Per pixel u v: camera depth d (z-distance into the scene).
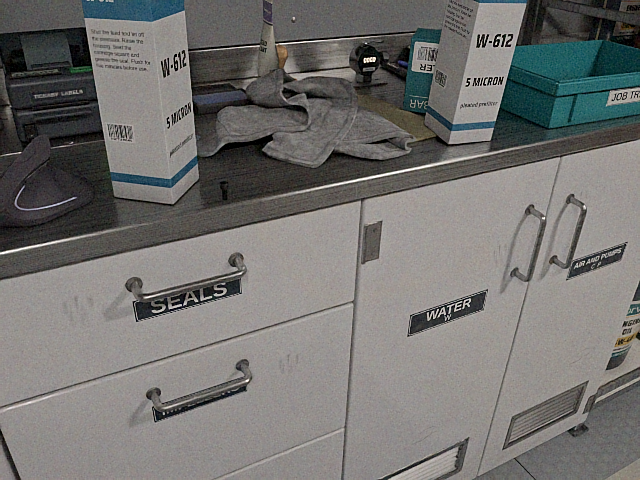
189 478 0.822
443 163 0.750
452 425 1.110
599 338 1.239
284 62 0.995
